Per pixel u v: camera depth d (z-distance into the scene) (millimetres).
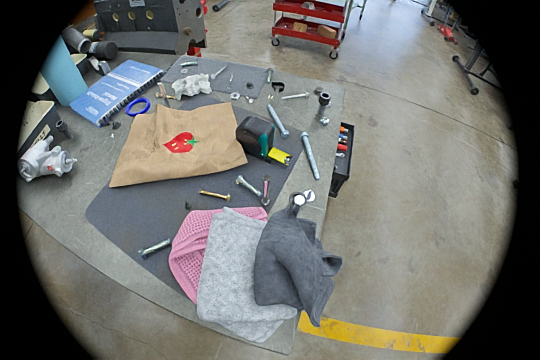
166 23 727
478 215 1349
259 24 2804
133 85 611
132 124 529
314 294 289
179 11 702
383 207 1374
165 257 371
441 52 2921
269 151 474
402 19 3628
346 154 1189
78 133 527
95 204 416
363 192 1429
